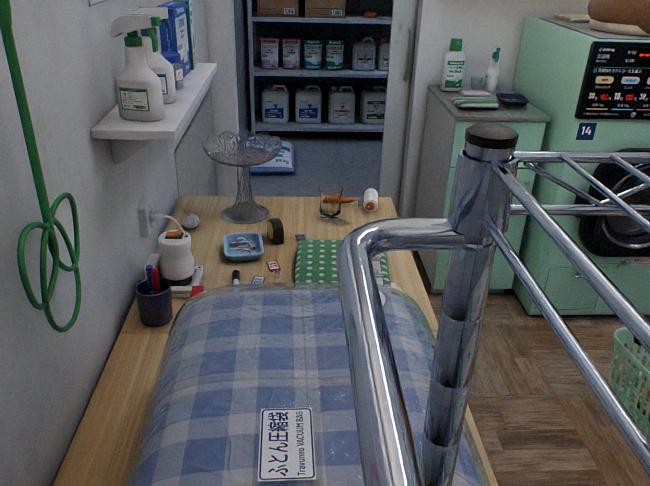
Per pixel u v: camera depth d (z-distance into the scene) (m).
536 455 1.987
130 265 1.460
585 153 0.297
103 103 1.250
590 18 2.384
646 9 2.163
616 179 2.334
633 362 2.038
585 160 0.298
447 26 2.783
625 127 2.296
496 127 0.291
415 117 2.986
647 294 2.682
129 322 1.363
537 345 2.534
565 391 2.277
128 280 1.443
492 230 0.284
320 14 4.584
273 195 3.929
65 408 1.046
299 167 4.423
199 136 2.510
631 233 2.579
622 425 0.171
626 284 2.650
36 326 0.927
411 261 1.660
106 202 1.272
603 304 2.697
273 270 1.589
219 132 2.974
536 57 2.626
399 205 3.318
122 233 1.391
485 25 2.789
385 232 0.304
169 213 1.917
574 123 2.278
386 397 0.190
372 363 0.205
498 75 2.763
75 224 0.989
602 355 2.485
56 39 1.002
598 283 0.185
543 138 2.551
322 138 5.083
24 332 0.886
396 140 3.160
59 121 1.016
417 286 1.540
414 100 2.944
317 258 1.570
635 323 0.165
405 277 1.580
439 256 2.719
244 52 4.773
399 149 3.185
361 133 5.246
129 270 1.451
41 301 0.945
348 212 1.947
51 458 0.986
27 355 0.896
